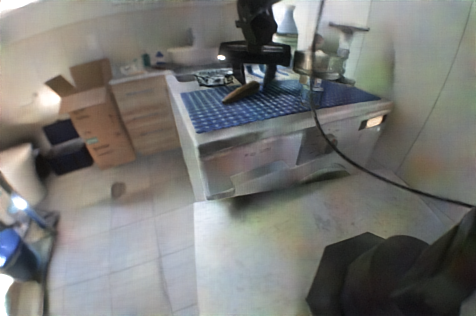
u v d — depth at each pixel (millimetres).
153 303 723
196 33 1487
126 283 778
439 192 445
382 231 280
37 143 1285
